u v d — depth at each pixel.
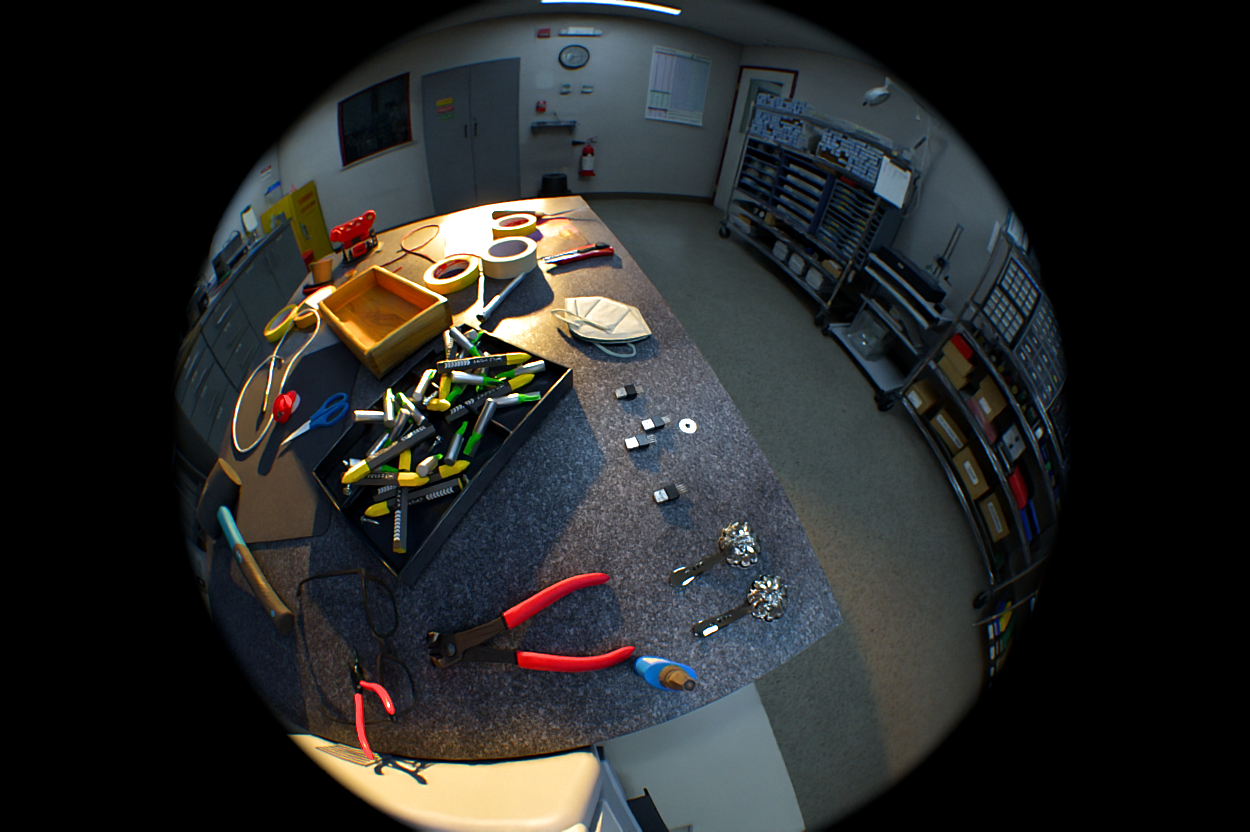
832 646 0.937
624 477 0.346
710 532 0.318
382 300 0.490
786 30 0.822
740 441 0.386
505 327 0.470
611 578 0.285
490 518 0.306
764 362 1.815
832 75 1.138
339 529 0.269
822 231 1.841
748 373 1.742
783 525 0.326
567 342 0.459
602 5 1.006
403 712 0.160
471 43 1.216
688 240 2.760
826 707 0.781
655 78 2.117
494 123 1.934
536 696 0.214
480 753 0.170
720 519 0.327
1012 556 0.924
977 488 1.101
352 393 0.376
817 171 1.840
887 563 1.139
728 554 0.295
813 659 0.912
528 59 1.634
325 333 0.450
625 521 0.319
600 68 1.921
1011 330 0.703
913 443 1.591
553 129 2.451
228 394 0.904
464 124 1.829
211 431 0.725
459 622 0.243
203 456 0.688
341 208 2.130
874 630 0.957
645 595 0.278
